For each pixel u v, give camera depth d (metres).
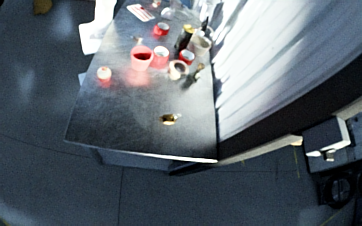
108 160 1.223
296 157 2.343
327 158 0.313
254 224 1.605
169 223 1.333
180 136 0.751
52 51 1.561
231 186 1.715
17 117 1.136
